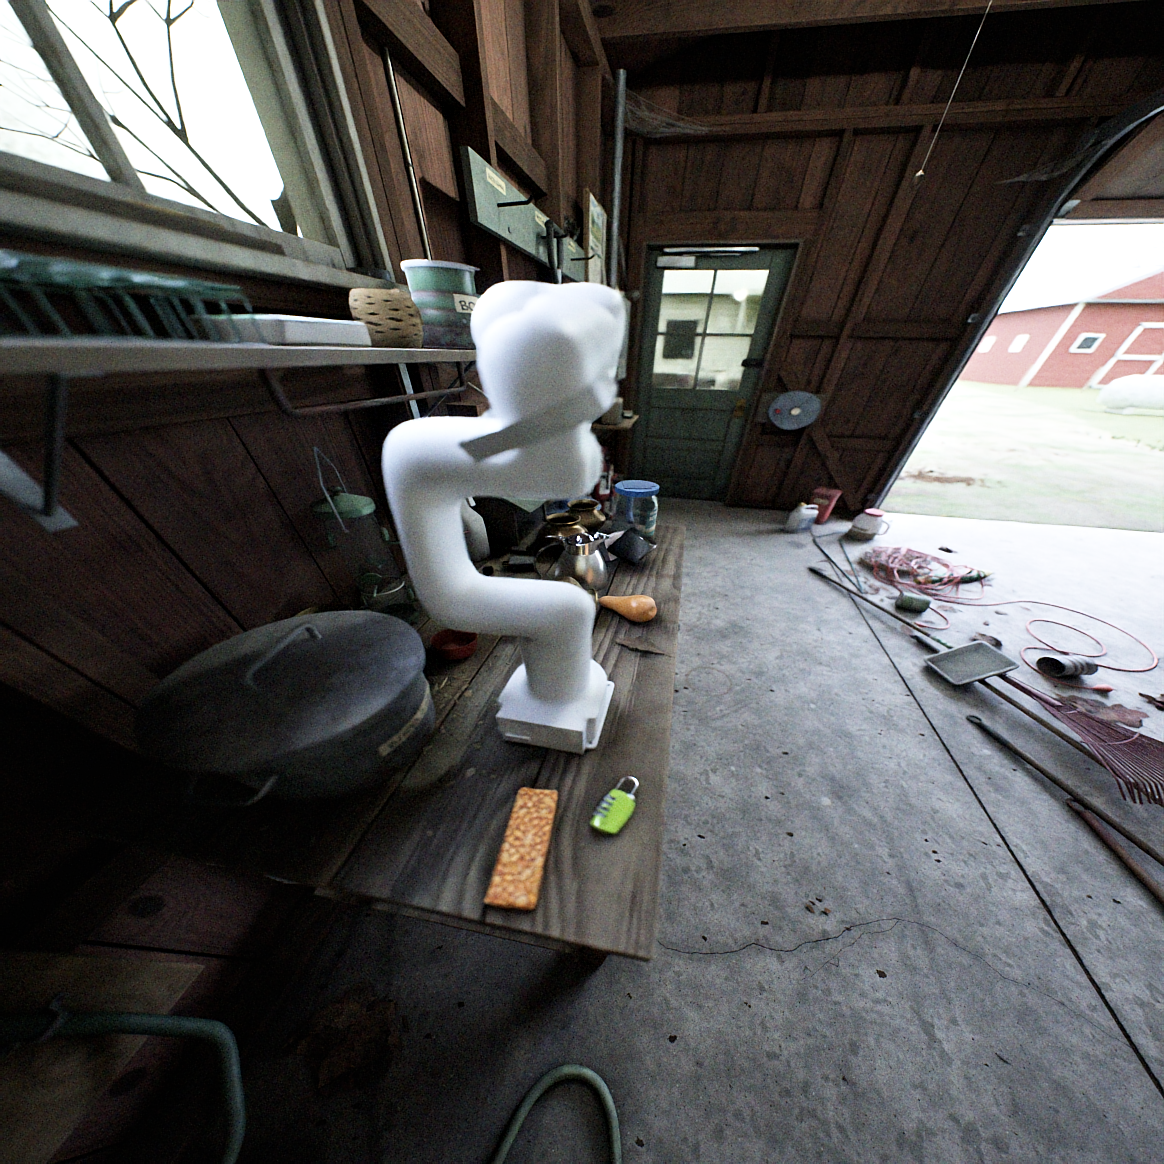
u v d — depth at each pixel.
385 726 0.416
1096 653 1.772
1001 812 1.138
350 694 0.386
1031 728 1.401
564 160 1.585
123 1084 0.607
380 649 0.443
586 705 0.497
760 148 2.047
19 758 0.444
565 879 0.386
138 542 0.510
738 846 1.044
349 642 0.447
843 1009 0.787
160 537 0.534
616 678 0.626
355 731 0.370
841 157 1.967
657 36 1.469
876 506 3.063
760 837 1.064
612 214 1.873
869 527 2.732
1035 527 3.111
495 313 0.323
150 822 0.424
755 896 0.948
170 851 0.401
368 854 0.402
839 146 1.963
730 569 2.392
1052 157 1.913
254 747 0.337
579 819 0.436
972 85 1.812
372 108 0.622
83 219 0.324
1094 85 1.760
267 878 0.800
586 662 0.474
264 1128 0.653
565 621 0.400
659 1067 0.718
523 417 0.267
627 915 0.363
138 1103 0.634
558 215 1.419
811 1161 0.637
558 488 0.315
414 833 0.420
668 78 1.941
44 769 0.464
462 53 0.846
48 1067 0.426
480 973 0.821
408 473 0.314
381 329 0.556
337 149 0.599
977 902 0.947
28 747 0.449
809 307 2.451
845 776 1.225
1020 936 0.893
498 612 0.398
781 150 2.038
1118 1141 0.660
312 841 0.409
